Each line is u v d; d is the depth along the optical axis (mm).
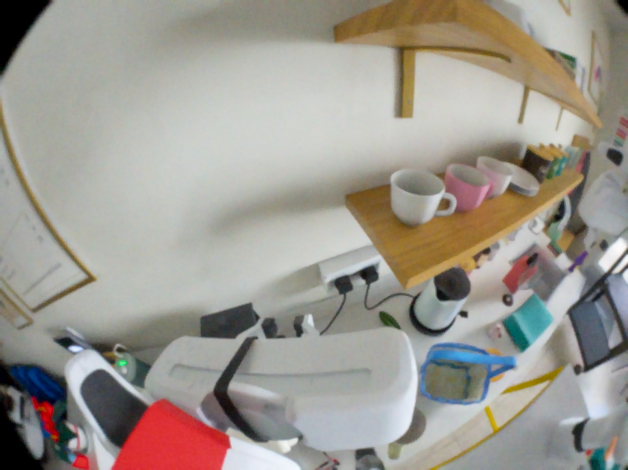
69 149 115
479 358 306
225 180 277
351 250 491
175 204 265
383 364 105
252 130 246
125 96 132
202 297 417
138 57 109
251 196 312
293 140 277
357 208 344
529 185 343
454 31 83
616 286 585
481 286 657
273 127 254
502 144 432
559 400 282
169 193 249
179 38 121
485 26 63
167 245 301
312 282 522
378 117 294
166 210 263
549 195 354
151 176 220
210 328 363
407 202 262
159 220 267
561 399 280
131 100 141
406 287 257
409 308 627
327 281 465
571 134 571
